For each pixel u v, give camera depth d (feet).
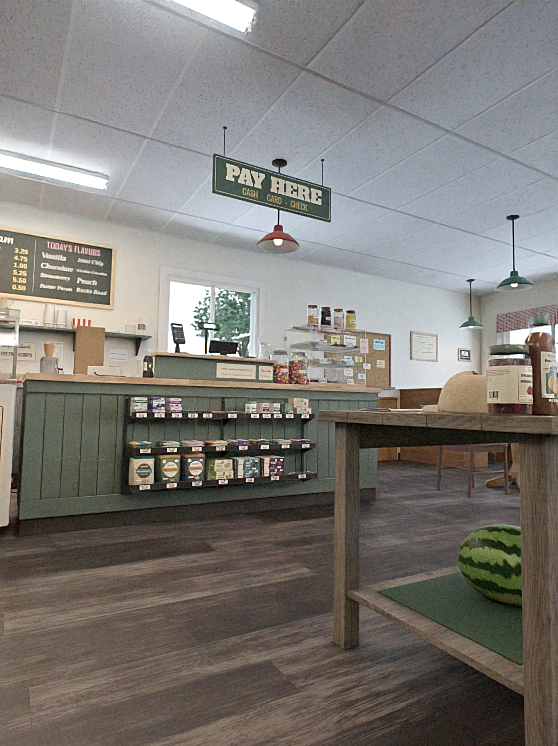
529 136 11.266
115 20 8.060
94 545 8.319
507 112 10.373
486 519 10.791
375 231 17.482
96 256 16.669
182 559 7.644
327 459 12.238
